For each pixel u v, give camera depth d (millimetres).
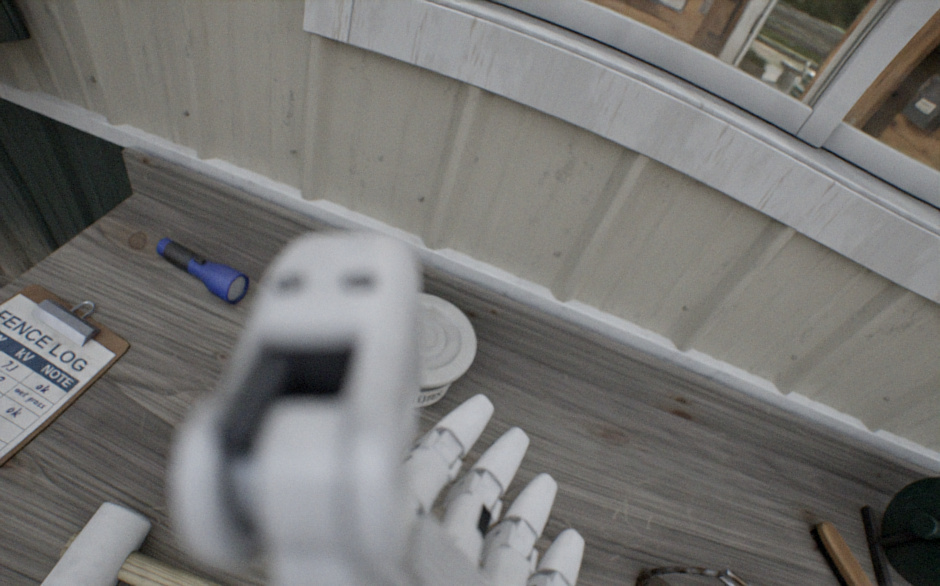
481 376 762
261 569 485
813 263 596
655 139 535
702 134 512
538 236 705
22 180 990
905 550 668
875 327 633
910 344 633
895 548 684
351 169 713
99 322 622
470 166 656
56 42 685
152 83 694
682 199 597
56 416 515
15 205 1087
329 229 749
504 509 621
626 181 588
